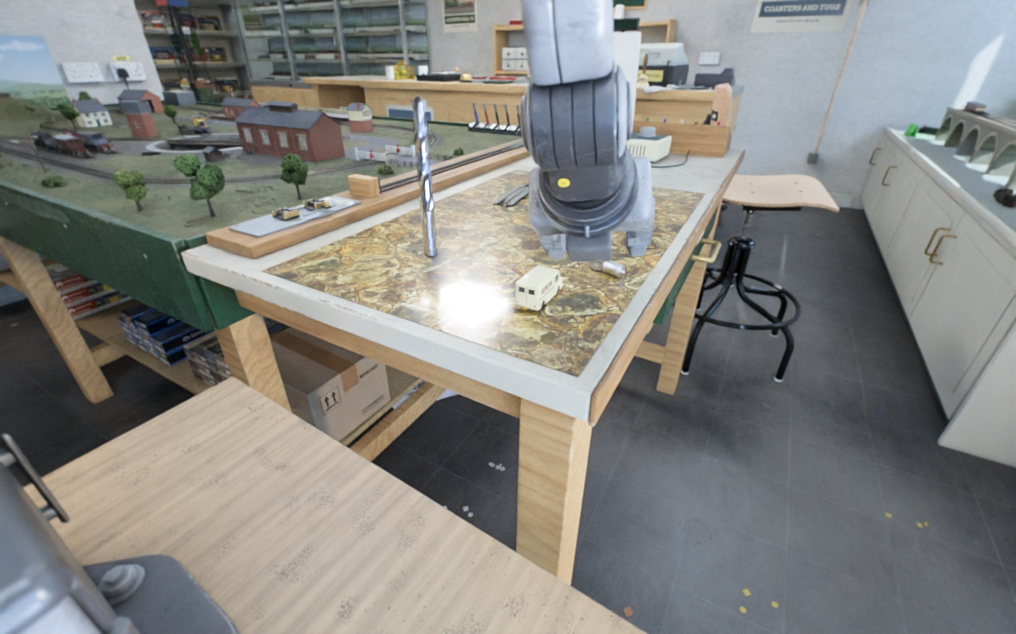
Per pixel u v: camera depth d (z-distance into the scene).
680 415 1.538
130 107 1.421
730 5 3.455
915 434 1.459
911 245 2.139
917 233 2.107
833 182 3.597
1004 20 2.817
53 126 1.585
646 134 1.124
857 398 1.612
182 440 0.465
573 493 0.493
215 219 0.731
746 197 1.502
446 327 0.440
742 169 3.877
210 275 0.595
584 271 0.553
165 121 1.821
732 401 1.599
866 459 1.369
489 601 0.327
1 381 1.703
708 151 1.181
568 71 0.200
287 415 0.497
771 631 0.961
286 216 0.654
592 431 1.473
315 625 0.314
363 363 1.171
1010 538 1.145
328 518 0.386
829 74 3.336
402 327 0.442
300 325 0.636
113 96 2.384
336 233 0.675
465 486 1.286
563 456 0.448
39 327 2.041
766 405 1.581
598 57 0.192
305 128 1.088
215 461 0.441
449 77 2.942
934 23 2.969
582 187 0.274
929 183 2.147
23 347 1.901
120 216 0.746
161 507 0.396
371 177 0.772
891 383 1.686
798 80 3.440
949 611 0.995
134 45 2.406
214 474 0.427
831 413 1.545
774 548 1.123
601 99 0.204
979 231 1.546
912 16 3.005
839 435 1.456
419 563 0.352
